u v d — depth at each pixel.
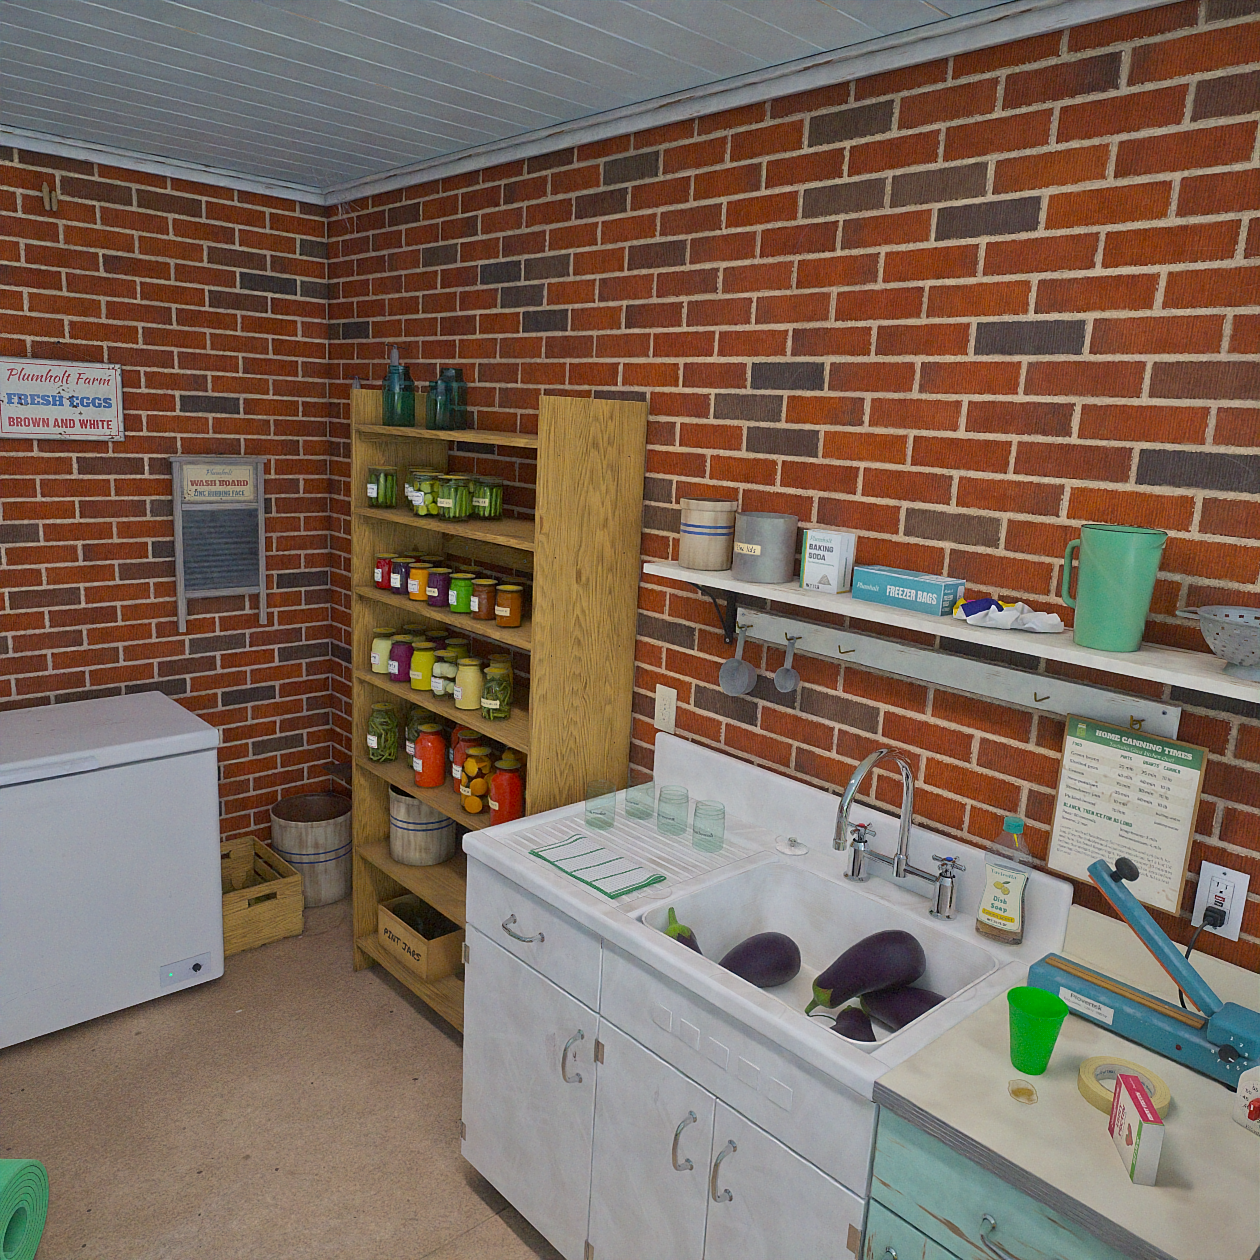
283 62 2.258
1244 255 1.552
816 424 2.169
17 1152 2.476
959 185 1.877
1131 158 1.656
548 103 2.456
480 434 2.554
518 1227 2.330
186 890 3.064
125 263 3.234
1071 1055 1.544
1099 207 1.700
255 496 3.630
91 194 3.135
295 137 2.904
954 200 1.890
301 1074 2.817
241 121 2.764
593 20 1.922
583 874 2.075
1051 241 1.763
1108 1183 1.282
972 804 1.988
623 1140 1.935
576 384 2.729
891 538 2.063
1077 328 1.746
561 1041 2.052
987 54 1.813
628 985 1.877
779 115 2.156
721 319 2.332
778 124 2.160
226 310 3.471
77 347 3.187
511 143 2.770
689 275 2.390
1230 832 1.649
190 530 3.500
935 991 1.928
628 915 1.911
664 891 2.007
